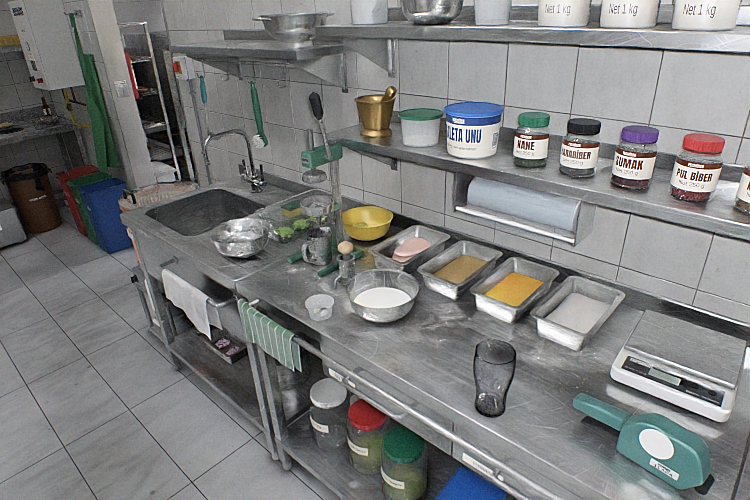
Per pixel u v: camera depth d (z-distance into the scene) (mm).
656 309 1304
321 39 1806
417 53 1554
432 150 1388
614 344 1214
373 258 1669
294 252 1733
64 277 3487
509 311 1289
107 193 3624
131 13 4733
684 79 1087
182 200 2273
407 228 1719
